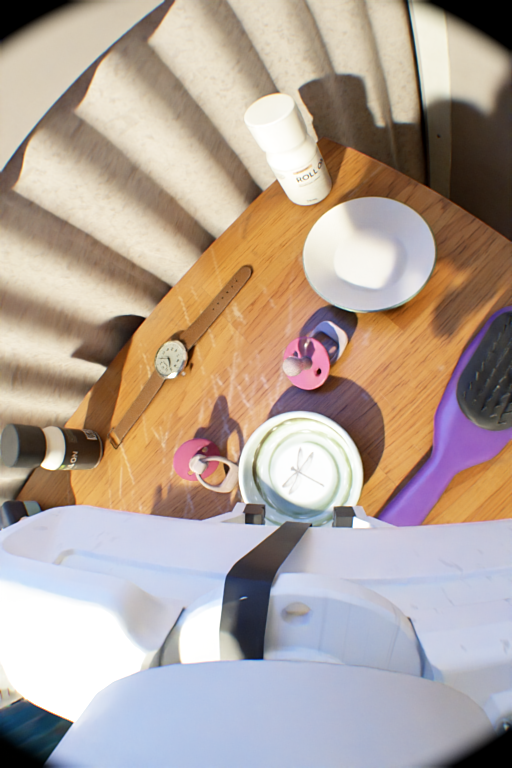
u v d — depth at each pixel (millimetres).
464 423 213
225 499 300
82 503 378
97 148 221
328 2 199
